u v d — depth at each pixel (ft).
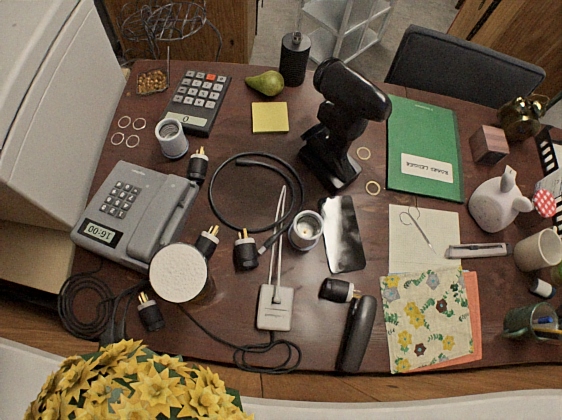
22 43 1.331
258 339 1.956
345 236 2.167
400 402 1.073
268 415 0.958
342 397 1.266
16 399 0.894
